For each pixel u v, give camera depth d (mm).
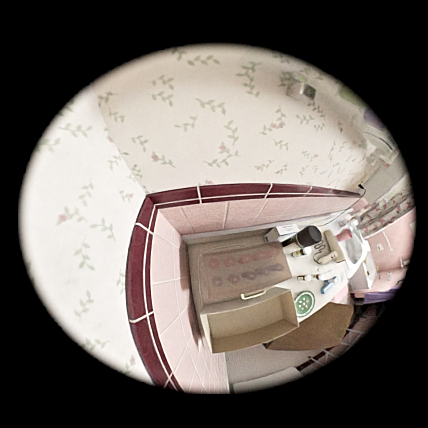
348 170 134
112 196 83
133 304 63
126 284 74
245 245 415
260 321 214
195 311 258
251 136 100
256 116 72
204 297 288
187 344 97
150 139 83
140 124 60
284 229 328
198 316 239
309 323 297
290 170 158
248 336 161
